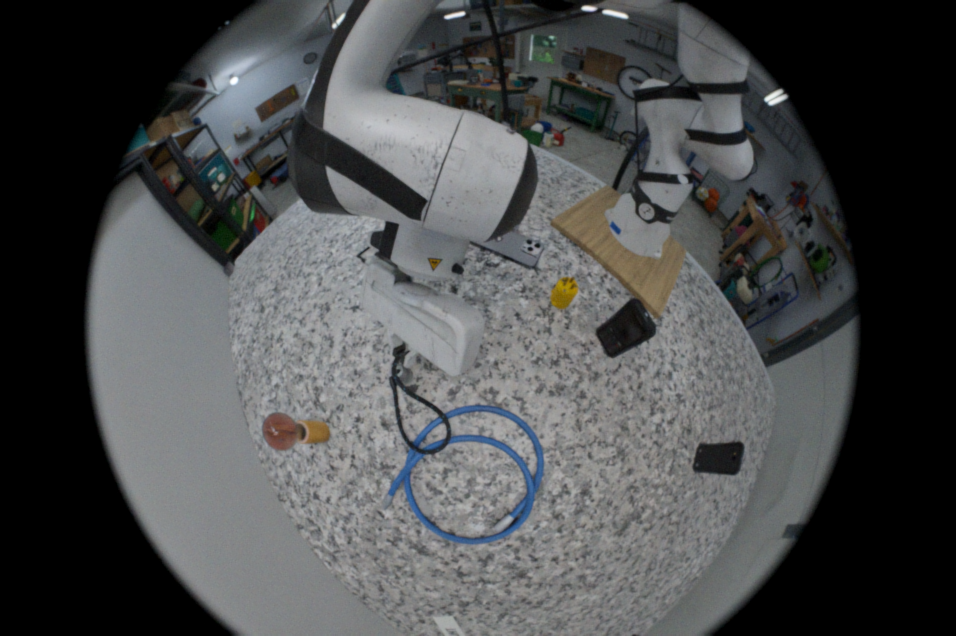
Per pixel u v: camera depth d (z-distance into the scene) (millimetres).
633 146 740
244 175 2513
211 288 373
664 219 320
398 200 113
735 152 94
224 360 339
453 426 326
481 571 222
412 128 87
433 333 253
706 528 167
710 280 424
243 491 185
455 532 257
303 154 76
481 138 98
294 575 127
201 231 324
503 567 224
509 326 386
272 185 2561
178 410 130
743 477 188
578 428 315
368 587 192
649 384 332
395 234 216
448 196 114
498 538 242
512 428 322
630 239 411
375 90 74
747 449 219
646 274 404
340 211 123
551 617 153
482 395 343
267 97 1519
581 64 1777
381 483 289
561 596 180
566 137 2463
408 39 55
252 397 338
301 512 250
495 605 183
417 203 117
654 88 137
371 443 315
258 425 314
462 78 2362
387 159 93
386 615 158
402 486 288
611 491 266
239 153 2016
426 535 254
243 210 1315
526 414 329
